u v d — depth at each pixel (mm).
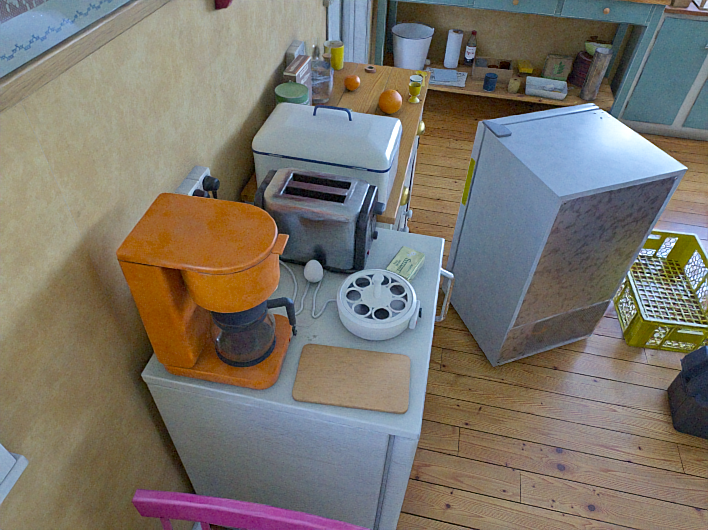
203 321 977
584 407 1928
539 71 3560
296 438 1035
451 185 2944
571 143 1659
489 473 1734
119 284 930
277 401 956
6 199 650
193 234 808
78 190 780
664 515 1652
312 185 1147
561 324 1981
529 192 1568
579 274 1776
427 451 1783
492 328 1966
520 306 1782
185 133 1076
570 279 1777
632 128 3448
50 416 804
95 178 814
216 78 1175
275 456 1115
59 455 842
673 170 1561
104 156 827
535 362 2069
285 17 1566
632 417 1904
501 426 1860
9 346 696
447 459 1765
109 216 867
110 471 1008
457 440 1816
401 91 1880
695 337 2072
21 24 615
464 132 3385
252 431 1056
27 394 746
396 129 1350
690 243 2445
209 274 766
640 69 3142
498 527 1610
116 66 819
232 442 1113
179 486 1365
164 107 979
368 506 1196
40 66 644
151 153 961
